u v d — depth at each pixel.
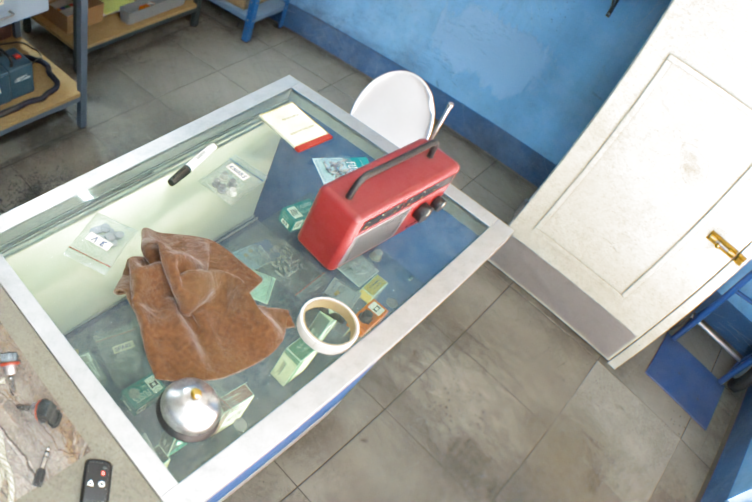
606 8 1.659
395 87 1.612
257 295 1.094
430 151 0.813
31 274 1.037
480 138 2.332
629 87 1.299
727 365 1.584
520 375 1.663
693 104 1.159
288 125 1.076
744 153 1.076
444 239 1.010
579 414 1.558
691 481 1.358
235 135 1.142
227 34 2.962
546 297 1.789
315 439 1.589
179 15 2.887
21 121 2.261
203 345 0.786
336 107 1.115
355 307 1.171
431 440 1.558
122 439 0.710
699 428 1.460
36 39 2.984
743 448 1.285
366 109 1.718
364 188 0.788
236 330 0.795
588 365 1.660
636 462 1.433
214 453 1.098
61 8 2.902
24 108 2.289
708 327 1.694
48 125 2.524
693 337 1.677
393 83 1.614
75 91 2.349
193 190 1.198
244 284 0.798
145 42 2.930
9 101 2.310
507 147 2.237
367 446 1.563
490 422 1.575
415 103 1.568
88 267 1.141
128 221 1.107
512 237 1.822
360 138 1.068
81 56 2.199
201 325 0.798
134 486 0.671
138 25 2.781
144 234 0.895
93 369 1.188
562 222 1.638
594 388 1.607
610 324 1.604
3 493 0.671
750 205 1.100
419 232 1.054
